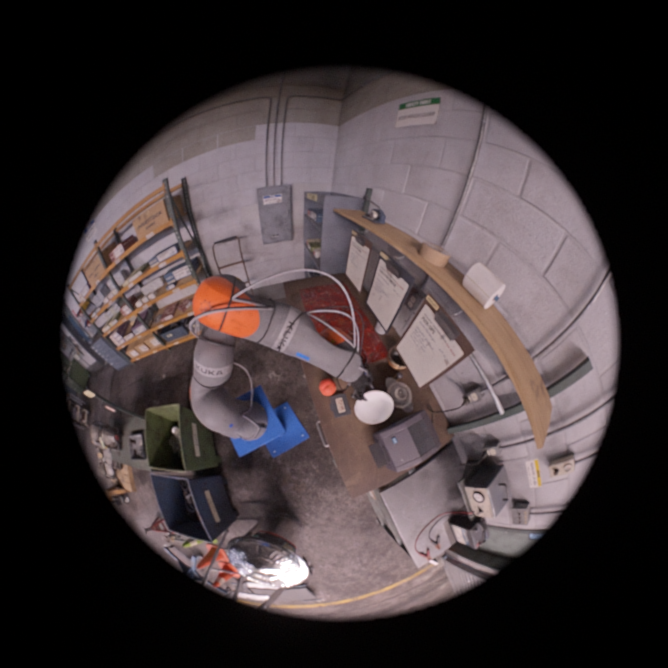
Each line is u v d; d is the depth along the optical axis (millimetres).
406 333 596
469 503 336
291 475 1133
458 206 365
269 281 2118
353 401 779
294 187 1172
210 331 357
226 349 382
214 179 687
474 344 548
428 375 521
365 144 566
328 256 1269
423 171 409
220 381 385
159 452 576
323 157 935
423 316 487
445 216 465
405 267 842
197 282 1212
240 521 684
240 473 1033
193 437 816
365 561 525
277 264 1949
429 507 462
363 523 870
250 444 675
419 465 756
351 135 587
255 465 1123
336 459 604
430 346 487
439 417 750
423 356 530
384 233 582
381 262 615
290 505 937
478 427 538
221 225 1171
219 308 238
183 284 1126
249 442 681
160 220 501
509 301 349
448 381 730
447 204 422
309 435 1397
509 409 352
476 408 558
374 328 1076
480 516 254
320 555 576
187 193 612
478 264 316
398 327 1072
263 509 850
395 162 501
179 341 1615
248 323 319
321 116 439
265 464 1152
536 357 257
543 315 224
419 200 539
